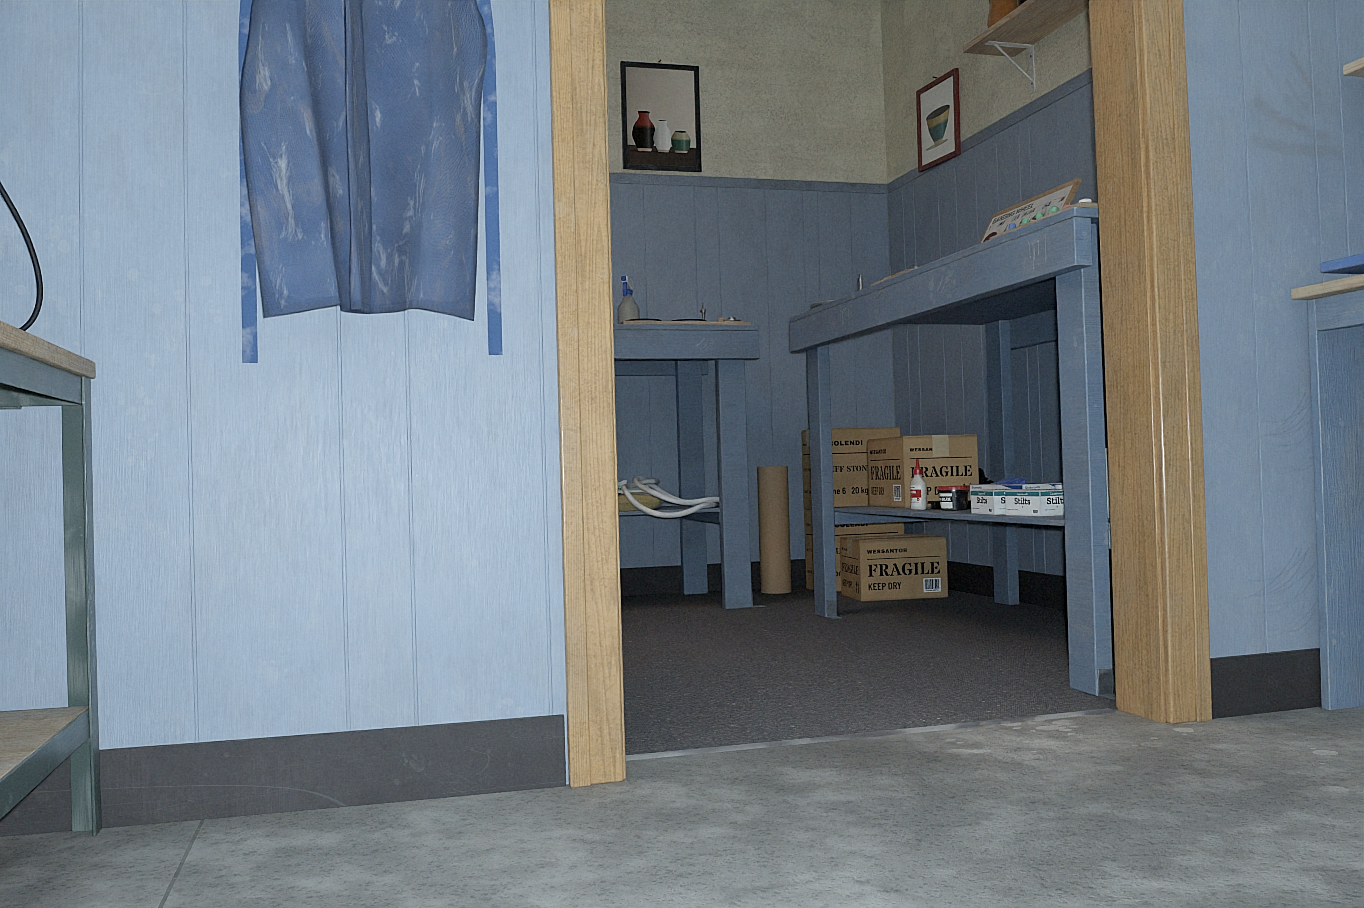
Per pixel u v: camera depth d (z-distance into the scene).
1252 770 1.601
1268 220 1.999
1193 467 1.919
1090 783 1.569
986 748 1.786
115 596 1.502
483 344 1.637
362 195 1.525
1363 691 1.981
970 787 1.572
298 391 1.570
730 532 3.731
